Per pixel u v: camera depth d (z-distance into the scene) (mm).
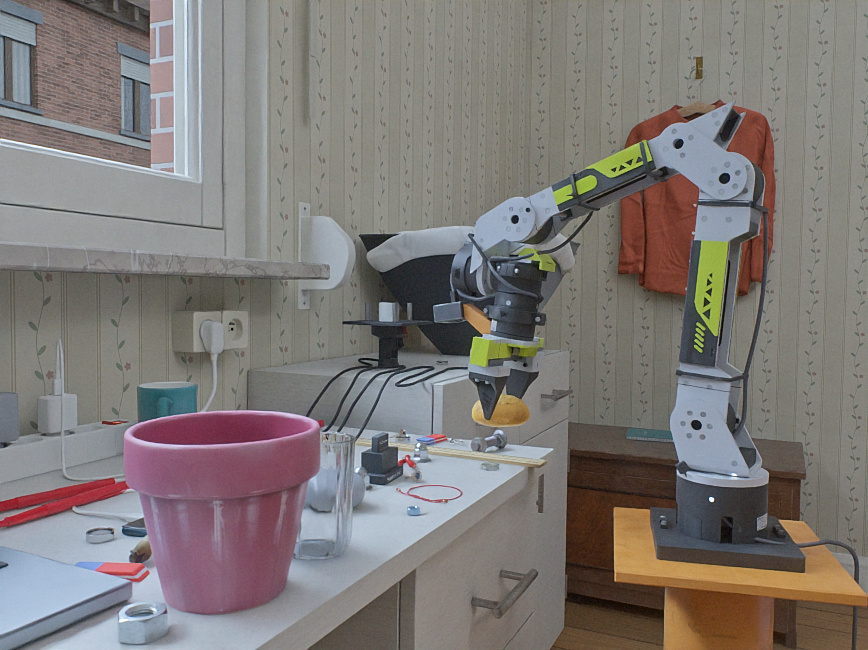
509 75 2623
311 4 1490
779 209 2430
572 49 2702
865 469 2352
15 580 540
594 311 2702
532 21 2762
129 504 786
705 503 778
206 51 1332
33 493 823
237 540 512
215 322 1205
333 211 1628
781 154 2422
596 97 2671
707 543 770
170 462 491
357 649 761
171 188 1266
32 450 897
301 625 518
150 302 1164
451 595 812
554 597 1866
